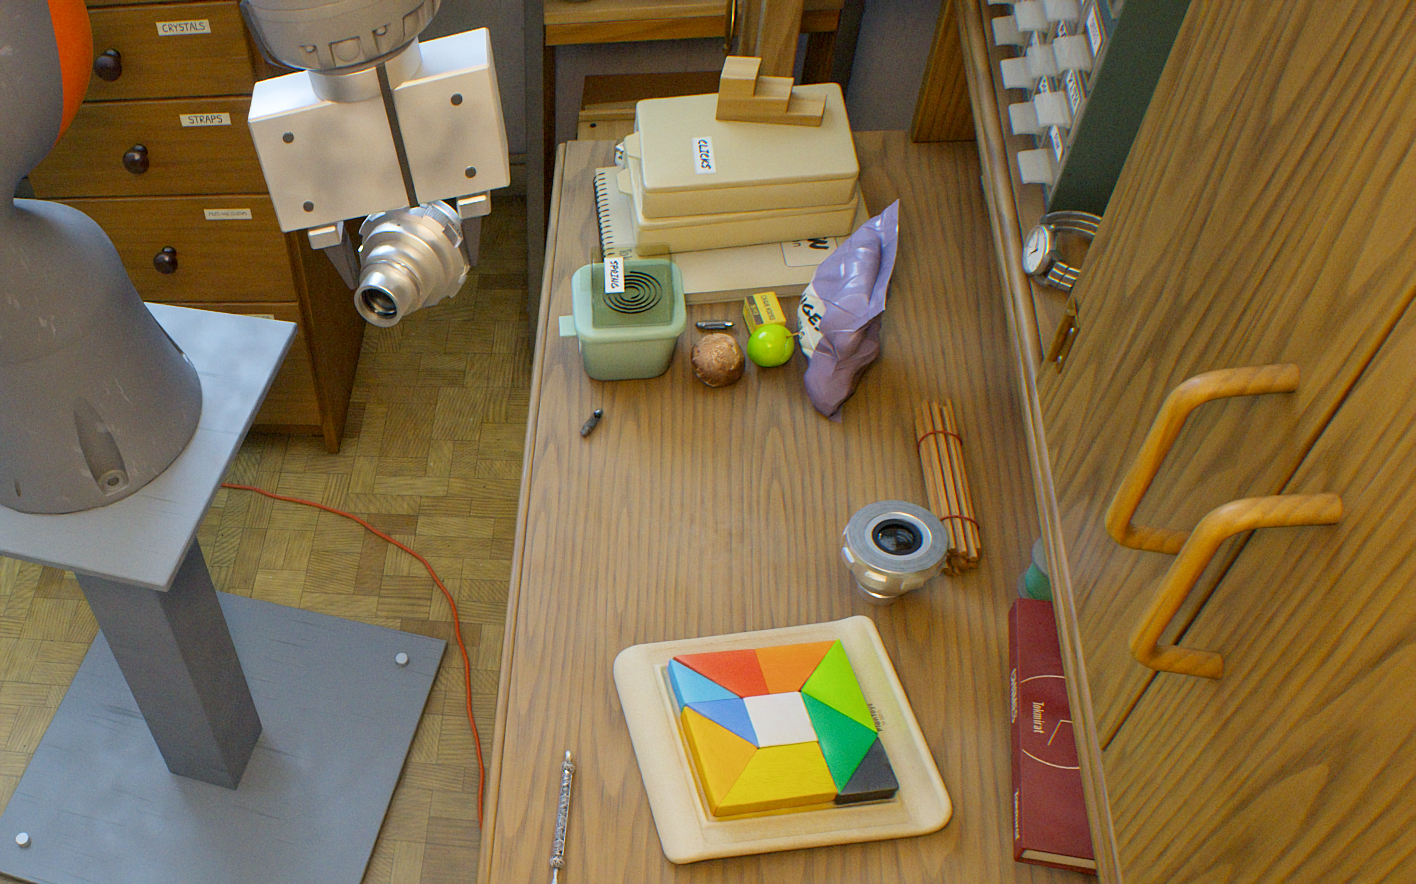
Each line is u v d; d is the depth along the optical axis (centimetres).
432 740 177.0
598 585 104.9
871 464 107.0
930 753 90.0
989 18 107.5
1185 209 63.9
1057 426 80.6
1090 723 72.3
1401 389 45.3
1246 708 54.9
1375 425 46.8
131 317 115.5
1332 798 48.1
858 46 203.8
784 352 112.1
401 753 175.3
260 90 72.3
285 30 64.5
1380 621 45.7
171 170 167.5
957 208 121.7
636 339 111.1
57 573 205.5
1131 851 65.7
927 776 89.4
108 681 190.4
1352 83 49.6
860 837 88.4
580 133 172.3
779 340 111.6
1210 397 53.5
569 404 116.3
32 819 179.4
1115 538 61.1
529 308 203.5
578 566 106.3
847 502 105.3
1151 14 81.2
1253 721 54.2
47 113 97.7
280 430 213.5
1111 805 68.6
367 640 186.5
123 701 187.9
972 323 113.5
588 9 163.4
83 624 198.8
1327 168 51.0
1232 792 55.6
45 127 98.4
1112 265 73.0
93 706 188.3
